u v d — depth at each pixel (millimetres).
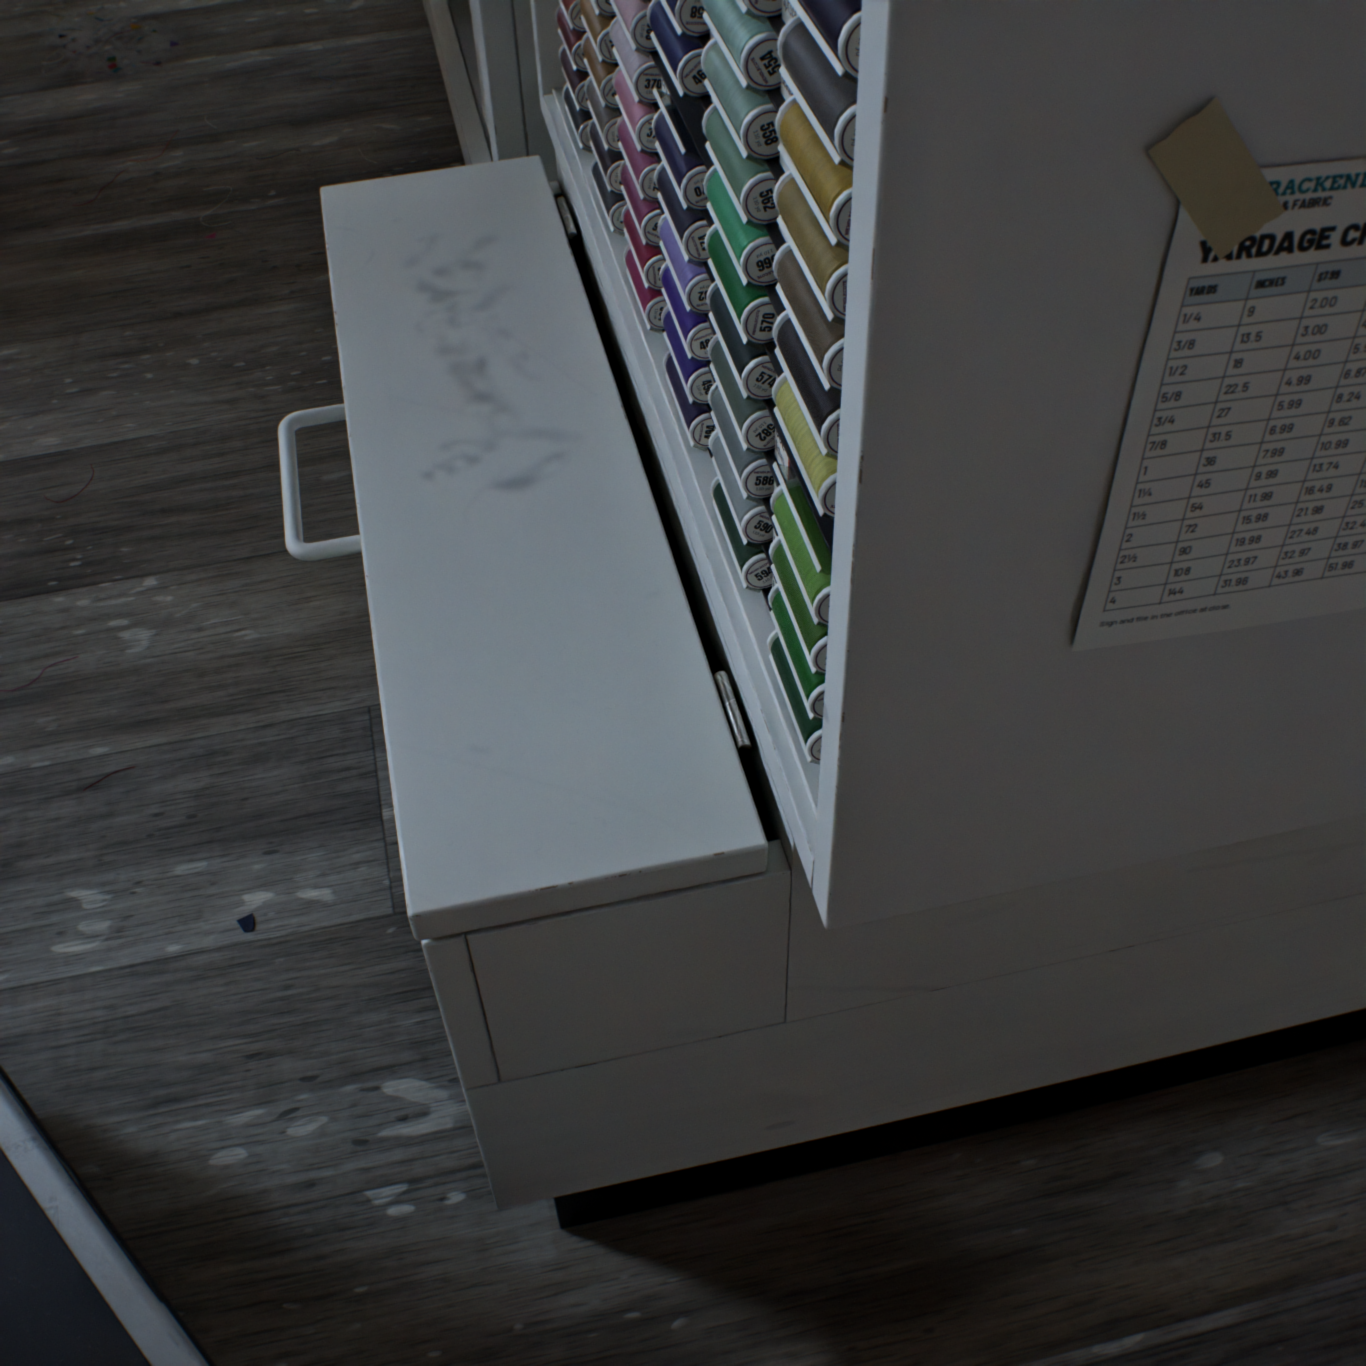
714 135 506
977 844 510
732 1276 796
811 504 502
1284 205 345
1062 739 478
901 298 343
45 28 1876
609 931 572
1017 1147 840
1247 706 487
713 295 562
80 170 1618
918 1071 711
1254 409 390
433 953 557
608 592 646
